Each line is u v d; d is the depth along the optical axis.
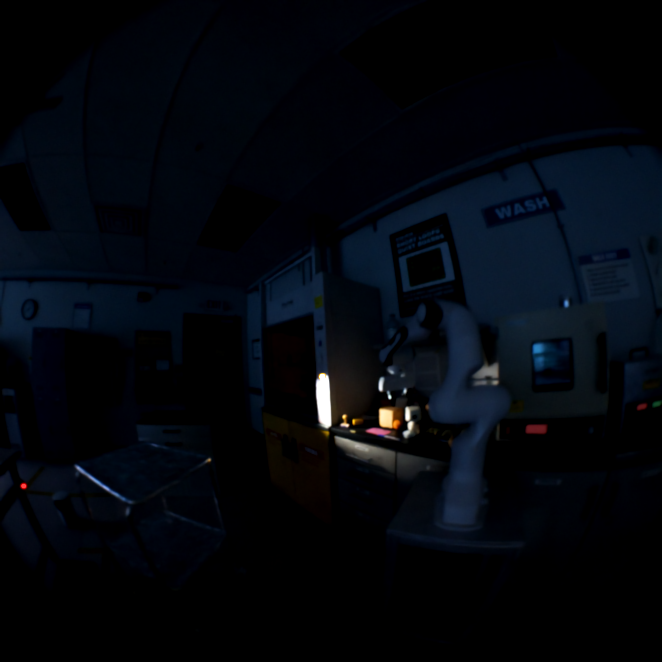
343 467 1.276
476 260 1.278
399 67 0.576
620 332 0.566
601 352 0.419
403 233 1.695
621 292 0.543
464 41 0.292
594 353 0.463
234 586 0.730
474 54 0.352
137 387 2.552
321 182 1.599
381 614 0.433
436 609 0.510
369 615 0.564
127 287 2.597
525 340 0.688
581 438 0.464
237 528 1.309
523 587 0.357
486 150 1.053
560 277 0.865
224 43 0.357
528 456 0.567
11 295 1.032
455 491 0.492
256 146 1.146
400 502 0.964
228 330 3.743
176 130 0.825
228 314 3.778
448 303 0.708
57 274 1.711
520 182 0.956
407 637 0.344
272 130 1.032
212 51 0.384
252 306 3.846
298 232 2.380
